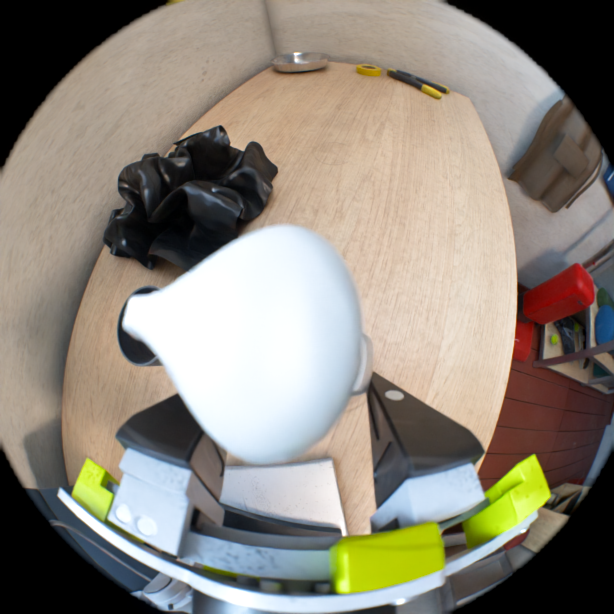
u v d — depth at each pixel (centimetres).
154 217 19.1
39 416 15.1
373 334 20.4
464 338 19.5
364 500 16.4
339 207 24.1
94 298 24.5
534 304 73.8
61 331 22.2
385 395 8.3
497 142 42.8
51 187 13.2
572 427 71.2
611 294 40.0
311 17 23.6
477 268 21.1
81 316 24.1
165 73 19.4
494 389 17.8
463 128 28.1
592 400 69.4
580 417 70.5
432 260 21.8
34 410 14.1
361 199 24.2
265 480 16.9
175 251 18.4
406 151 26.2
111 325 23.0
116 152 22.2
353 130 27.9
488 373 18.3
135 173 17.3
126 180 18.2
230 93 38.0
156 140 28.7
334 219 23.7
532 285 94.6
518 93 19.6
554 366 82.2
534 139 28.2
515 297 19.9
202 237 21.9
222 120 32.0
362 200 24.2
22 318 13.4
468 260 21.4
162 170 20.1
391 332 20.3
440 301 20.6
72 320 24.5
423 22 14.5
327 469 16.9
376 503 6.1
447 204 23.4
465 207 23.2
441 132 27.6
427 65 30.8
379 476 6.7
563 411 79.0
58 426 19.6
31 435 11.3
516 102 23.5
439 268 21.5
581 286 41.3
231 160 24.6
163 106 25.0
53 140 8.6
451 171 24.9
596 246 36.6
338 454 17.9
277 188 25.5
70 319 24.1
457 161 25.5
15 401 9.5
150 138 27.2
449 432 5.8
